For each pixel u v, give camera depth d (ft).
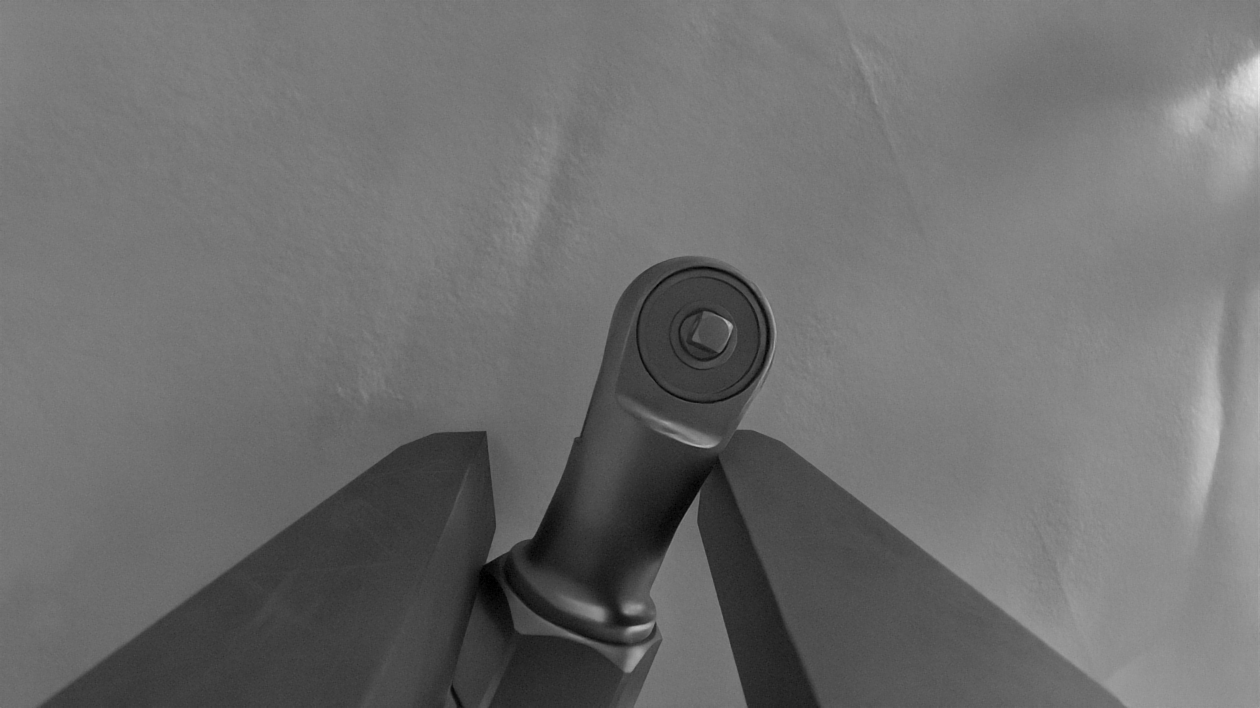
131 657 0.165
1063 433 0.467
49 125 0.308
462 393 0.359
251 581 0.196
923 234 0.434
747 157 0.400
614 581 0.272
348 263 0.343
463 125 0.356
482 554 0.304
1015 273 0.453
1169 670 0.497
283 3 0.333
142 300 0.319
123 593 0.319
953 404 0.442
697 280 0.296
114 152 0.315
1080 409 0.470
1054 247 0.462
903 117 0.428
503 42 0.361
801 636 0.183
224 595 0.190
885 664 0.175
